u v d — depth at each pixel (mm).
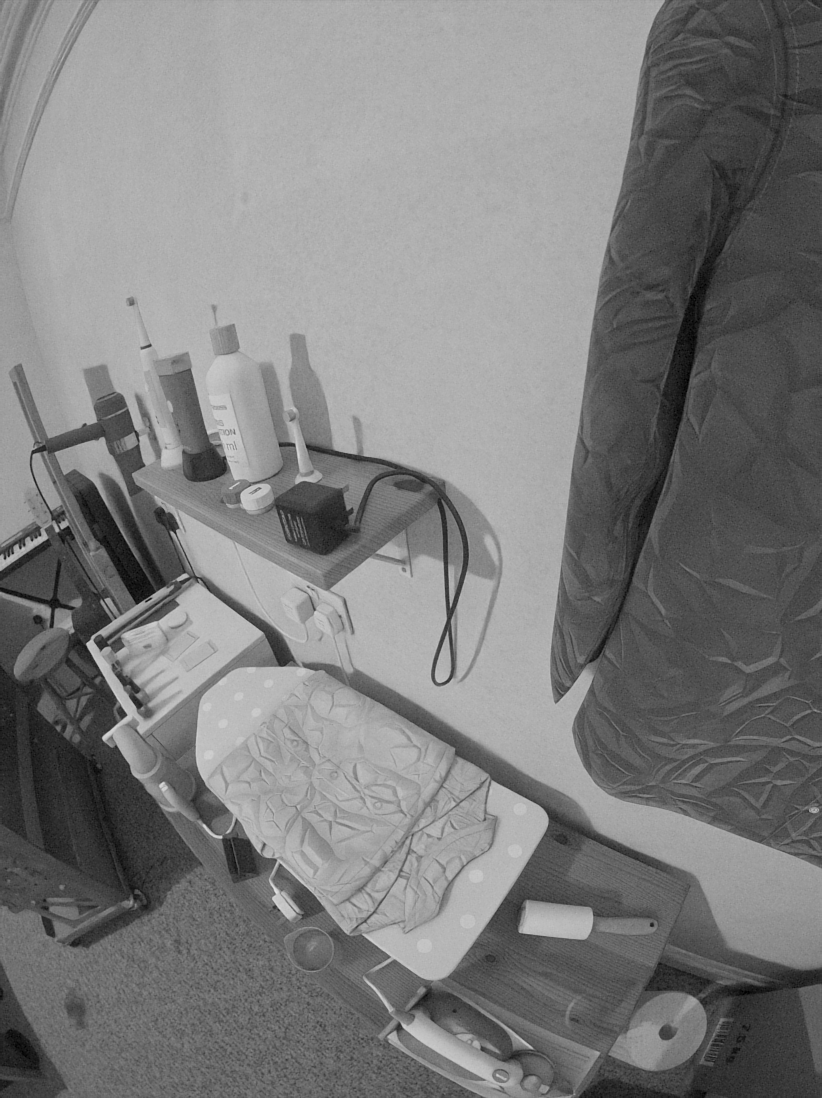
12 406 1480
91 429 757
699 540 204
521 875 566
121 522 1776
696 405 186
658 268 145
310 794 590
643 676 270
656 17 78
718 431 176
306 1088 585
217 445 591
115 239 571
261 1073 609
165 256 507
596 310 183
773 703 221
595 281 242
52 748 1154
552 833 616
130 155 421
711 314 159
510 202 241
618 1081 525
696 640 225
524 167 219
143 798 1366
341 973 455
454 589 508
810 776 224
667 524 226
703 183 111
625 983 393
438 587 525
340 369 430
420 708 744
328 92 243
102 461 1450
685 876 536
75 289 820
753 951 536
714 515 192
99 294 729
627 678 286
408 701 759
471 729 673
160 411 504
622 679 292
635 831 551
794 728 219
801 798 236
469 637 541
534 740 579
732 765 266
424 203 275
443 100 211
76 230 661
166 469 541
